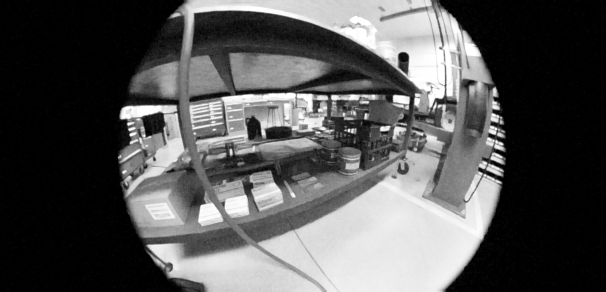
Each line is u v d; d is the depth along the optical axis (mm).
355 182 656
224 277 300
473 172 438
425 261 318
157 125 577
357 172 684
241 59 397
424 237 455
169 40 105
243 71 564
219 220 342
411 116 960
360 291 289
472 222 352
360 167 753
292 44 284
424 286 200
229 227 340
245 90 1261
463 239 295
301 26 228
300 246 539
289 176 681
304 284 343
